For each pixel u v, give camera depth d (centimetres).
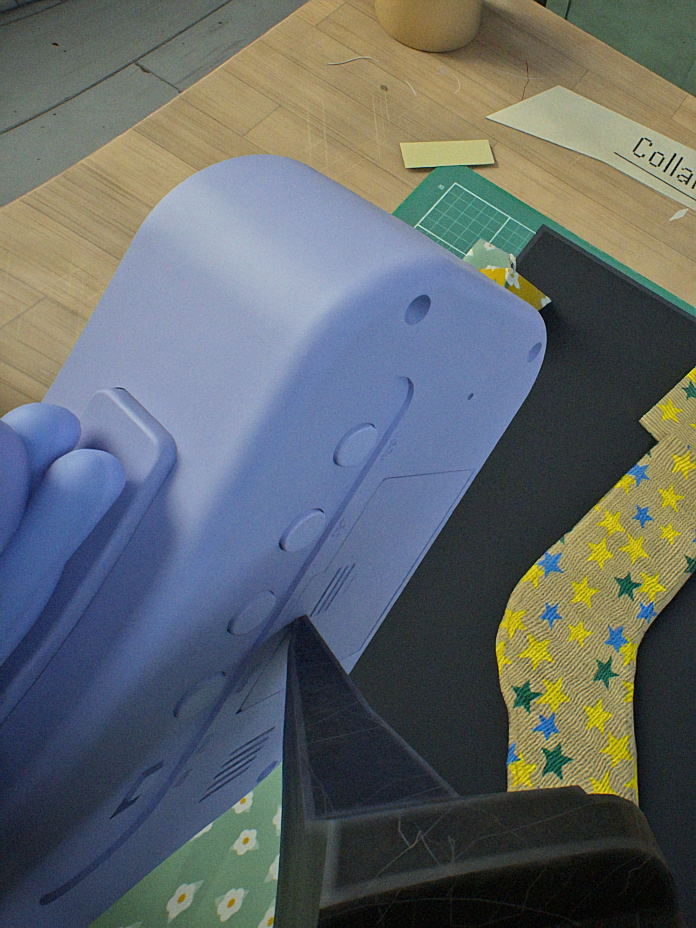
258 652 11.4
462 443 13.4
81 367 9.5
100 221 41.5
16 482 7.6
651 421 42.1
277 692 13.0
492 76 54.0
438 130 50.4
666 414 42.5
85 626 9.0
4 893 9.8
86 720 8.9
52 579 8.3
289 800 8.9
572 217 49.5
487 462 39.4
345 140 48.1
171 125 45.5
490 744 33.3
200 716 11.3
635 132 54.5
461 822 5.3
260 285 8.5
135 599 8.7
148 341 9.1
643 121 55.4
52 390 9.7
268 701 12.9
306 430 8.7
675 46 158.7
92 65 156.4
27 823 9.2
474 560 36.8
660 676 36.3
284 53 50.3
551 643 35.2
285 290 8.4
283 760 10.5
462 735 33.2
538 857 5.1
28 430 8.1
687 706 36.0
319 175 10.6
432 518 14.5
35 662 8.9
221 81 48.0
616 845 5.2
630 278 47.5
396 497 12.3
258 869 29.9
